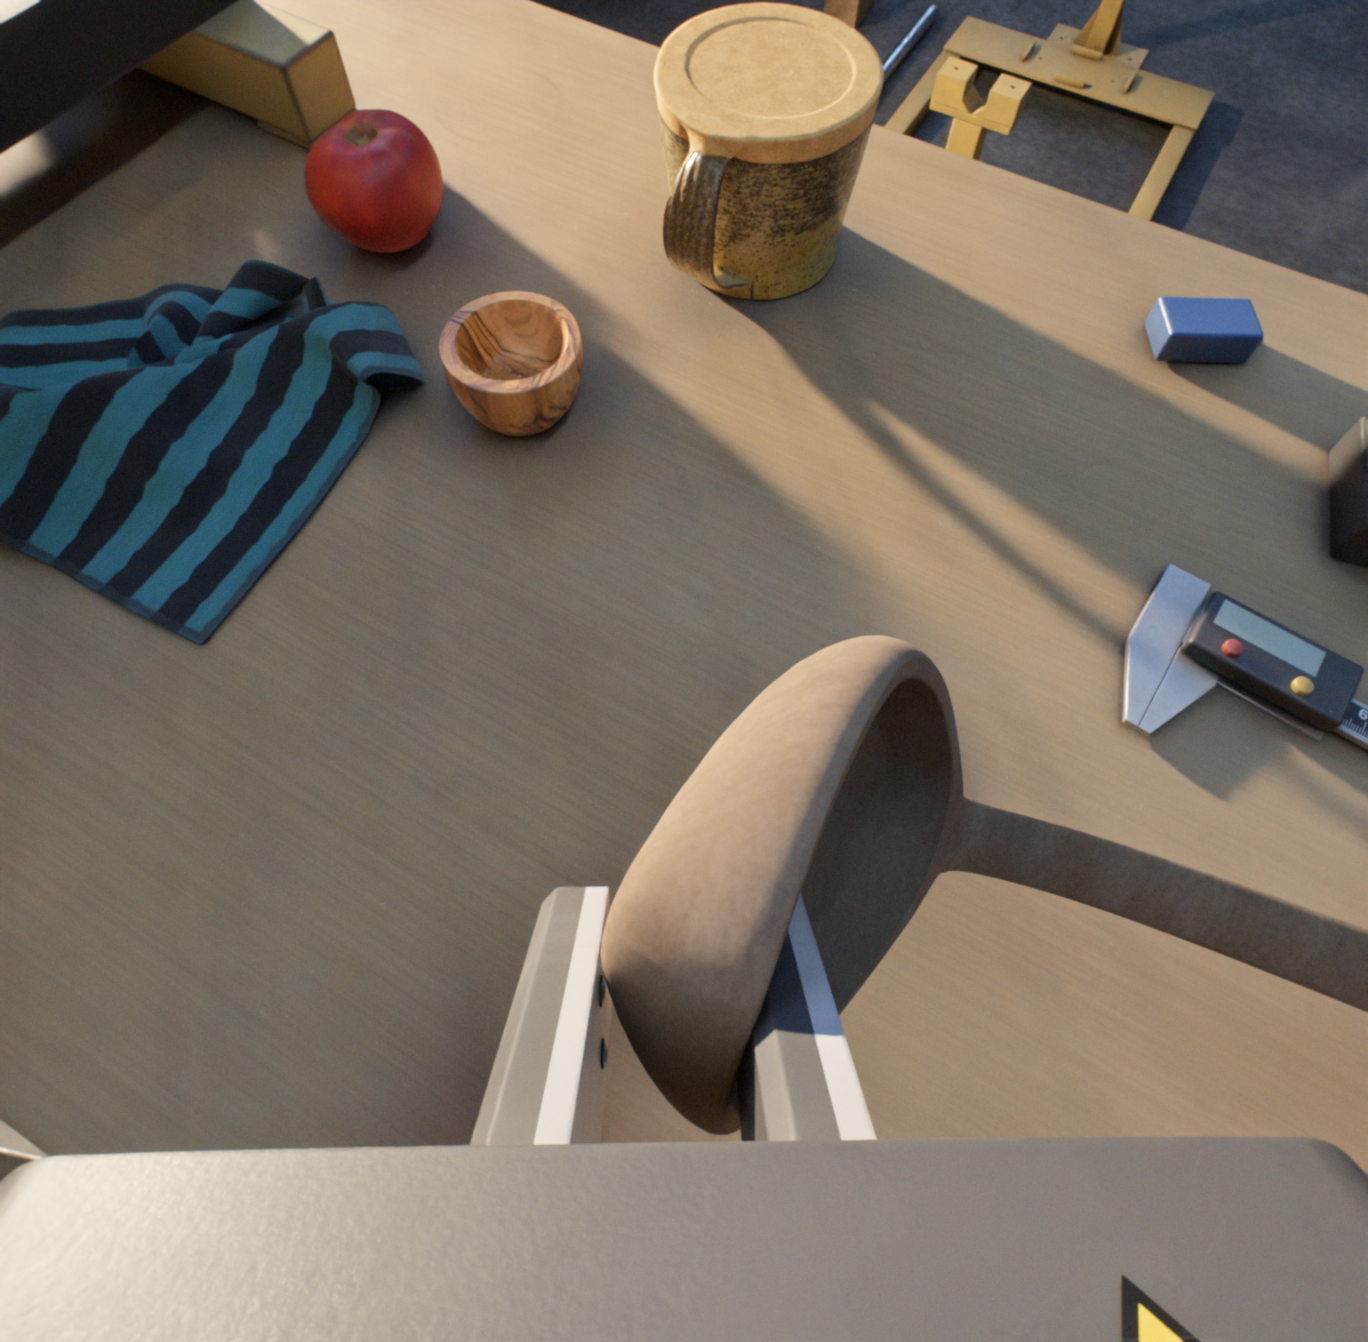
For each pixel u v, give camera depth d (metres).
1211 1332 0.052
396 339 0.417
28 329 0.426
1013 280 0.471
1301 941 0.188
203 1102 0.287
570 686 0.357
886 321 0.455
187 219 0.480
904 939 0.314
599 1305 0.053
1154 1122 0.289
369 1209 0.059
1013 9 2.028
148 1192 0.060
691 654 0.365
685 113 0.383
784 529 0.394
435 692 0.355
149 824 0.328
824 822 0.105
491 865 0.324
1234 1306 0.054
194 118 0.520
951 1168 0.062
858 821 0.174
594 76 0.548
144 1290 0.054
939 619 0.375
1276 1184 0.061
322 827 0.329
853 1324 0.052
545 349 0.414
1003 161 1.776
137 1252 0.056
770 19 0.419
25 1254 0.056
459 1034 0.298
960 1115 0.289
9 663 0.357
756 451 0.414
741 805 0.106
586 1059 0.094
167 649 0.361
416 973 0.306
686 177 0.388
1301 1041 0.302
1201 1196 0.060
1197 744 0.351
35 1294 0.054
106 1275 0.055
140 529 0.385
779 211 0.411
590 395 0.428
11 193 0.486
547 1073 0.087
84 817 0.329
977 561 0.388
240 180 0.496
